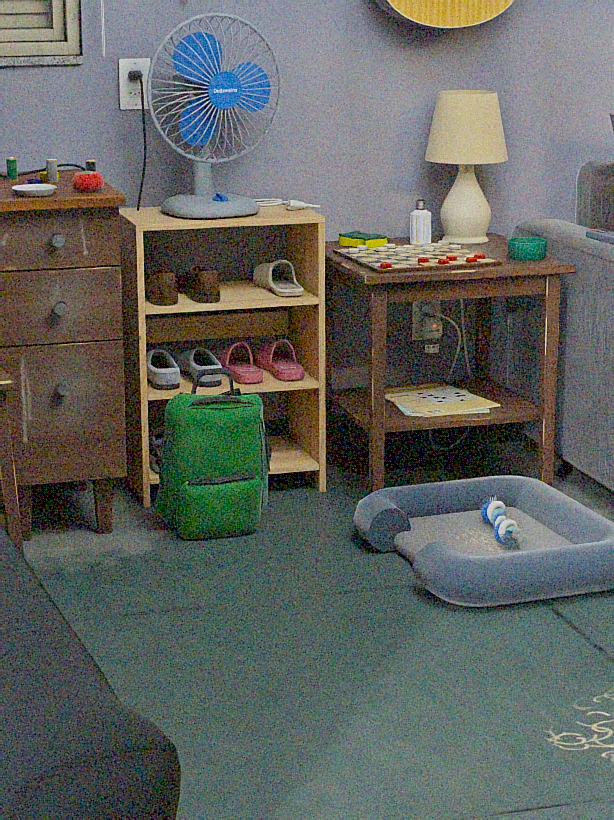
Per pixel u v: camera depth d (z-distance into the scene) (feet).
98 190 12.728
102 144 14.189
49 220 12.548
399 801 9.164
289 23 14.370
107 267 12.738
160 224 13.489
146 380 13.737
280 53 14.406
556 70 15.071
